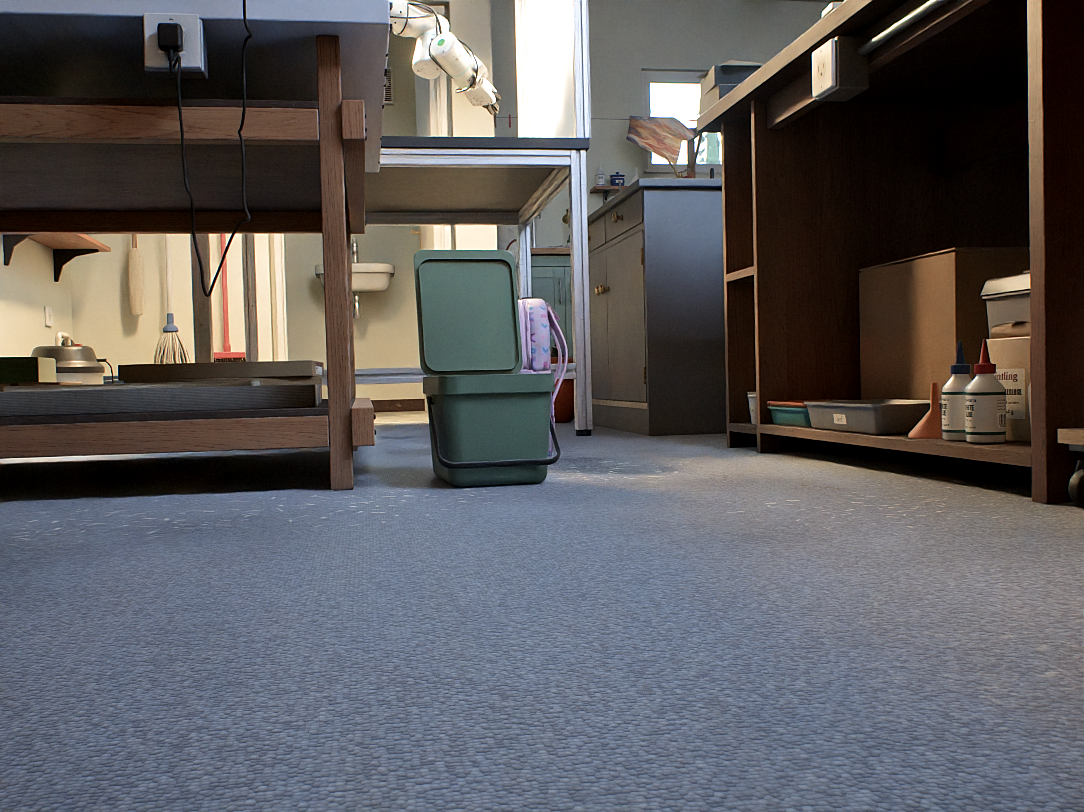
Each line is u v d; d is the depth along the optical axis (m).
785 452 2.369
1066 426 1.372
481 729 0.547
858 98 2.347
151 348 4.965
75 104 1.694
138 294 4.868
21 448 1.696
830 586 0.886
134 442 1.725
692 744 0.516
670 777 0.475
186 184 1.614
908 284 2.090
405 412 6.182
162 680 0.653
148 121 1.713
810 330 2.374
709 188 3.147
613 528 1.256
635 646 0.706
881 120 2.386
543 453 1.791
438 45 3.586
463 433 1.750
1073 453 1.375
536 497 1.603
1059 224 1.361
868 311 2.259
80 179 2.298
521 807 0.446
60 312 4.715
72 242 4.425
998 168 2.438
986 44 1.976
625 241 3.339
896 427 1.846
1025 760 0.484
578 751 0.511
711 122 2.537
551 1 3.771
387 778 0.482
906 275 2.096
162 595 0.921
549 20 3.825
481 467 1.757
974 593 0.843
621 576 0.954
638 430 3.277
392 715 0.573
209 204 2.657
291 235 6.268
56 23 1.667
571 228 3.232
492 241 5.217
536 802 0.451
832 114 2.366
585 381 3.229
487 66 5.185
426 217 4.332
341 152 1.765
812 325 2.374
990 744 0.505
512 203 4.157
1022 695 0.579
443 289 2.020
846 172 2.376
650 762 0.494
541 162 3.182
